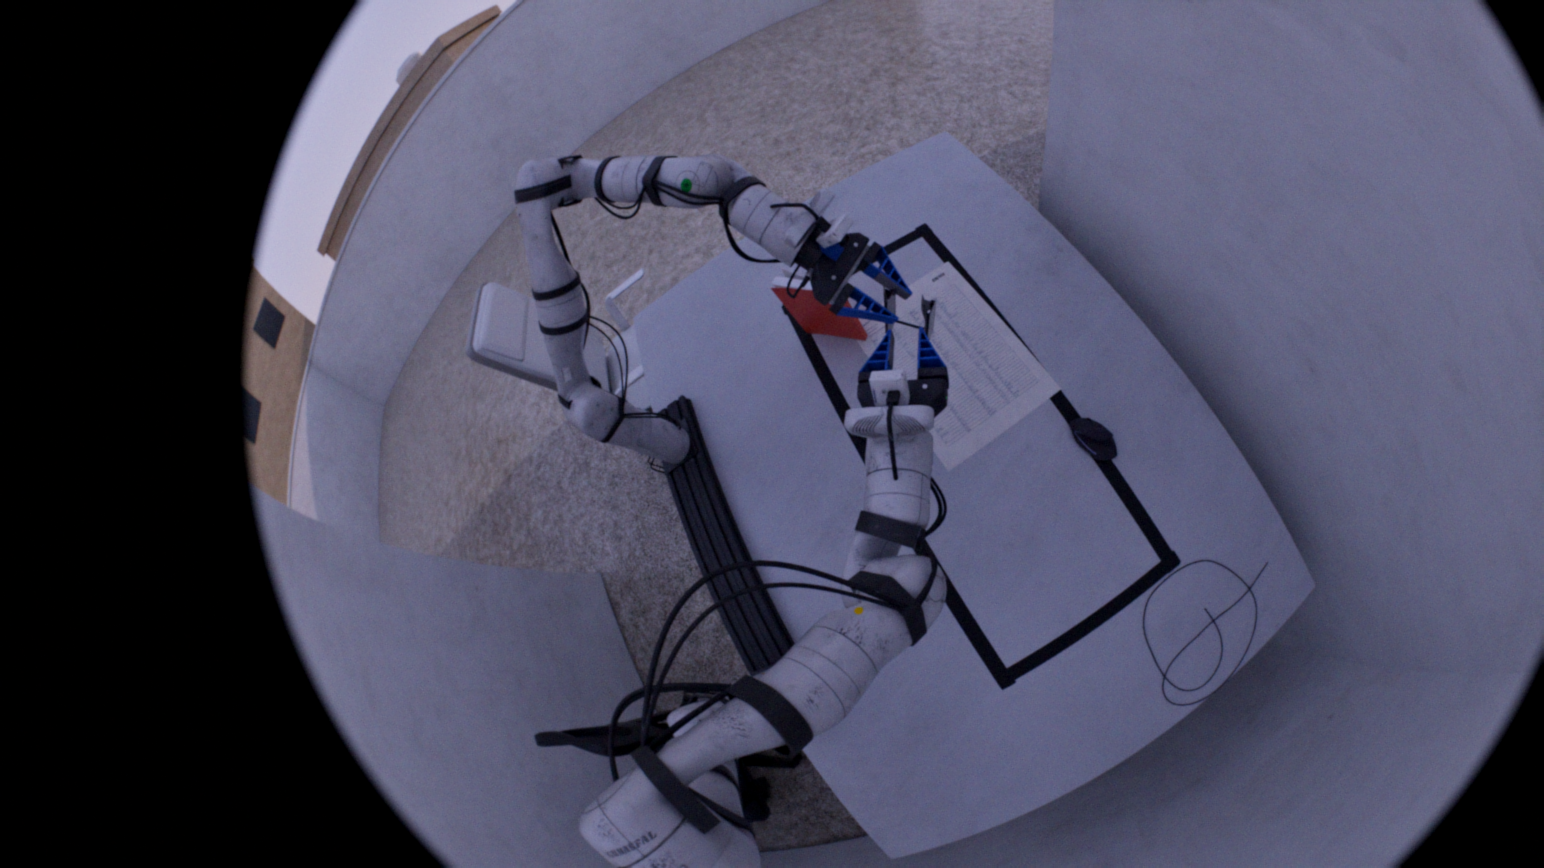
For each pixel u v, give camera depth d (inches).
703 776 9.07
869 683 11.18
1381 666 17.92
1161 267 35.99
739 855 4.77
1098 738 23.98
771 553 33.20
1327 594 27.57
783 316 41.41
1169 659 25.50
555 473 80.89
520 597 45.38
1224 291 29.63
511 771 19.35
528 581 49.41
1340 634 25.56
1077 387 34.79
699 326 42.76
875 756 25.76
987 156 94.73
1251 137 18.94
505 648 35.46
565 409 24.16
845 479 34.73
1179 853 16.59
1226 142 21.13
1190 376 40.23
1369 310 16.32
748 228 19.31
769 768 53.04
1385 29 5.30
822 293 20.58
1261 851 9.89
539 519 77.00
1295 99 14.03
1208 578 27.32
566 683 43.14
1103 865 20.71
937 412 20.08
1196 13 15.80
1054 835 30.41
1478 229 5.88
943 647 28.86
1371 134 10.49
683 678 60.88
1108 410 33.70
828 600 31.26
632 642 64.17
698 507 34.10
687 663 62.03
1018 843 31.70
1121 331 35.98
